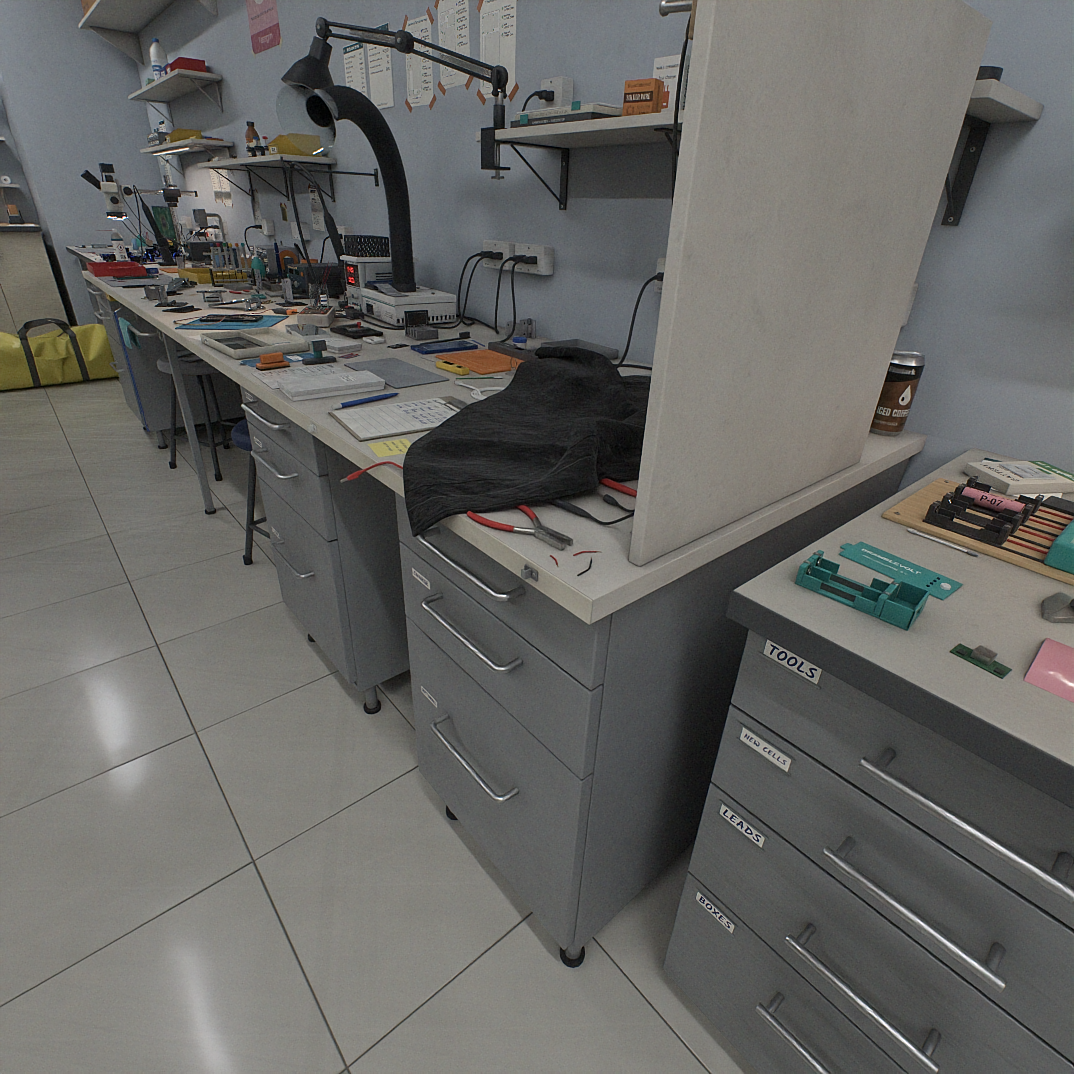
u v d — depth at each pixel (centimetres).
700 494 63.0
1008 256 88.2
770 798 65.3
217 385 297.9
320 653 165.1
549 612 65.6
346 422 96.5
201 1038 88.2
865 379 79.4
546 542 64.5
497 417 100.1
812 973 67.9
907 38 55.8
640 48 123.1
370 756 134.9
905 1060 61.2
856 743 55.3
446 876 111.2
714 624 77.6
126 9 330.3
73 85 385.0
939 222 93.4
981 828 48.7
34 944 98.3
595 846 80.2
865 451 94.2
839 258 63.0
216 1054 86.6
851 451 86.0
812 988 68.6
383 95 195.6
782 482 74.9
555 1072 86.2
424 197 194.8
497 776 88.3
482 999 94.0
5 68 363.2
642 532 59.0
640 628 65.3
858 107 54.9
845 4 48.3
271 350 137.5
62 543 212.0
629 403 101.9
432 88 176.4
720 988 82.1
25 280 408.8
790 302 60.1
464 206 180.6
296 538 134.9
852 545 66.2
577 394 109.0
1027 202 84.9
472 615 79.8
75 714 142.5
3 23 355.8
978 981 52.6
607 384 108.8
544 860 84.3
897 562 63.1
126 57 395.9
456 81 167.7
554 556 62.2
